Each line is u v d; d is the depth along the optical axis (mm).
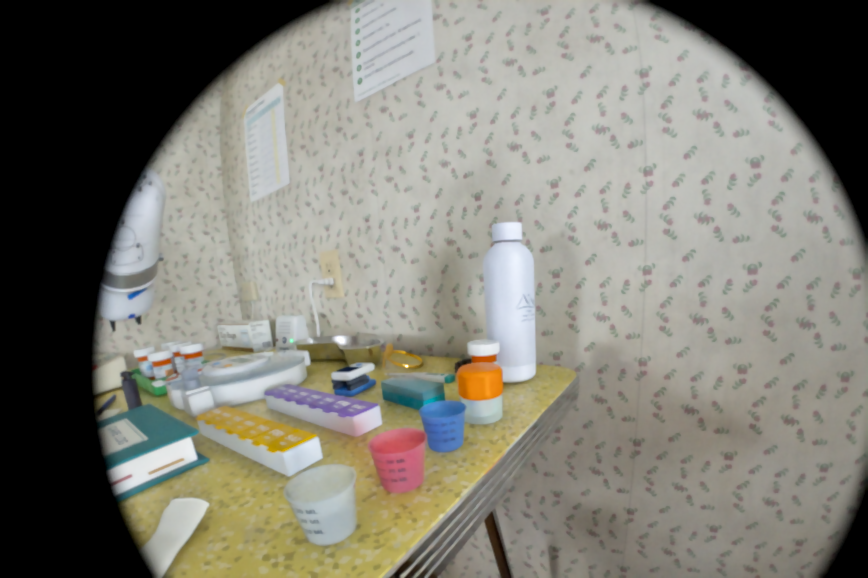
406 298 727
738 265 434
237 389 453
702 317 473
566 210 527
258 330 877
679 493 550
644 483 576
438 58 556
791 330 420
